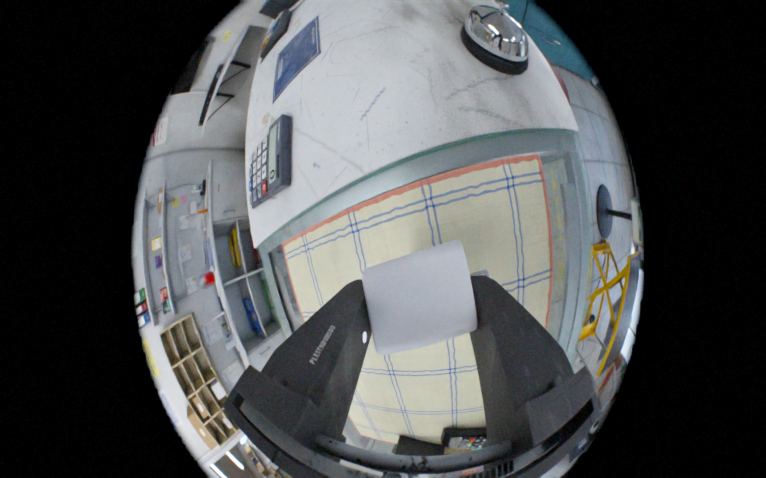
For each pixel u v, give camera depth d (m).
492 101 0.099
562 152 0.084
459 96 0.110
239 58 0.271
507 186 0.113
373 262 0.172
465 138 0.120
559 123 0.069
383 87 0.132
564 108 0.057
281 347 0.059
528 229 0.112
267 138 0.187
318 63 0.147
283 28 0.134
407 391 0.193
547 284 0.110
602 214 0.401
